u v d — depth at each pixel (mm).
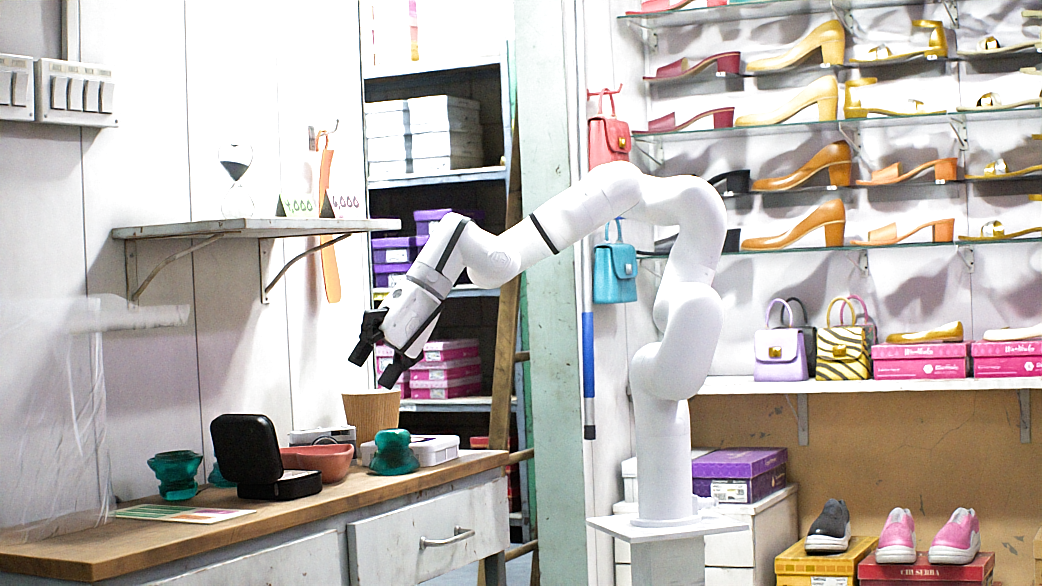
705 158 4027
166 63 2288
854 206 3849
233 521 1940
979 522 3745
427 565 2330
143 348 2223
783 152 3929
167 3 2292
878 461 3864
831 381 3671
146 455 2218
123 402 2177
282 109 2568
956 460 3770
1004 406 3709
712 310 2519
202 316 2355
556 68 3617
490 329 6318
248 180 2475
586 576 3630
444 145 5962
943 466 3786
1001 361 3480
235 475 2109
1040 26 3605
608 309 3804
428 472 2361
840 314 3818
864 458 3881
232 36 2443
